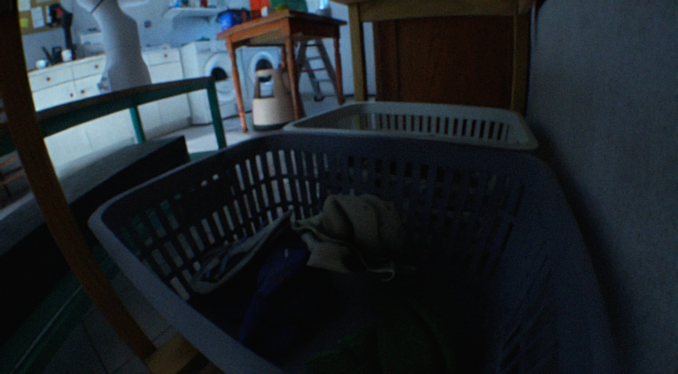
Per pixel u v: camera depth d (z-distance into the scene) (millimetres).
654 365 65
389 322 287
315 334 351
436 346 236
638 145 123
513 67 580
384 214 309
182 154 761
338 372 261
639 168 121
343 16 2917
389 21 766
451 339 231
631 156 133
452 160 355
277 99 1793
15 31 128
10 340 182
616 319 116
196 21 2724
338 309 391
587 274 116
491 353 236
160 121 2317
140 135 904
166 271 561
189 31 2686
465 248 383
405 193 409
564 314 119
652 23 88
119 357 340
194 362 320
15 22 124
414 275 440
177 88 630
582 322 96
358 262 318
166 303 130
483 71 698
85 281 237
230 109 2750
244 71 2805
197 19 2727
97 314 422
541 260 192
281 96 1798
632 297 105
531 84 601
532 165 280
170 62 2397
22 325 211
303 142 477
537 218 232
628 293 111
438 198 384
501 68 667
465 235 381
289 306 322
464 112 652
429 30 725
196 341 111
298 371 299
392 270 267
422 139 395
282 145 501
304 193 517
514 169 308
